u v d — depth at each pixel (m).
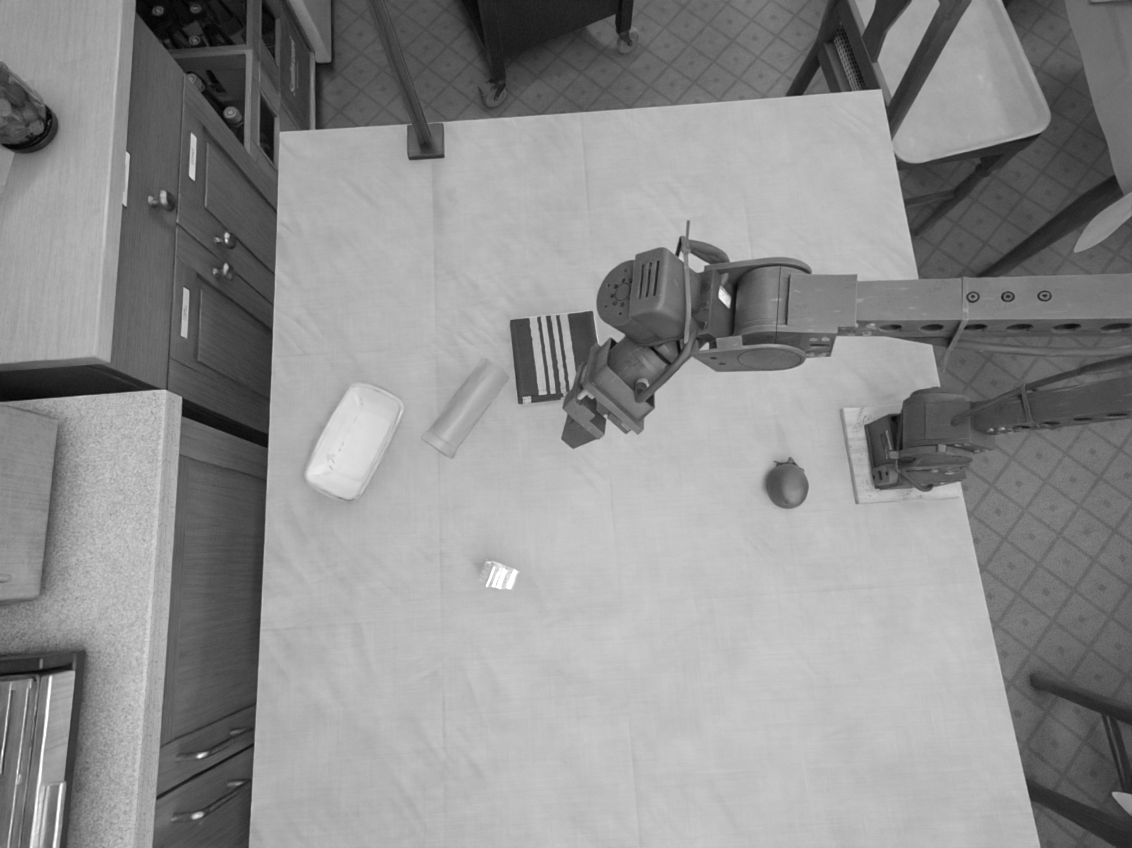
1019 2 2.004
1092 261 1.809
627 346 0.559
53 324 0.856
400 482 0.913
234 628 1.006
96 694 0.751
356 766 0.831
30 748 0.669
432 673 0.854
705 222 0.995
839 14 1.365
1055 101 1.925
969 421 0.692
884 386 0.930
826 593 0.867
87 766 0.734
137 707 0.747
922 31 1.423
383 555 0.890
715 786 0.817
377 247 0.997
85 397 0.832
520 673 0.852
